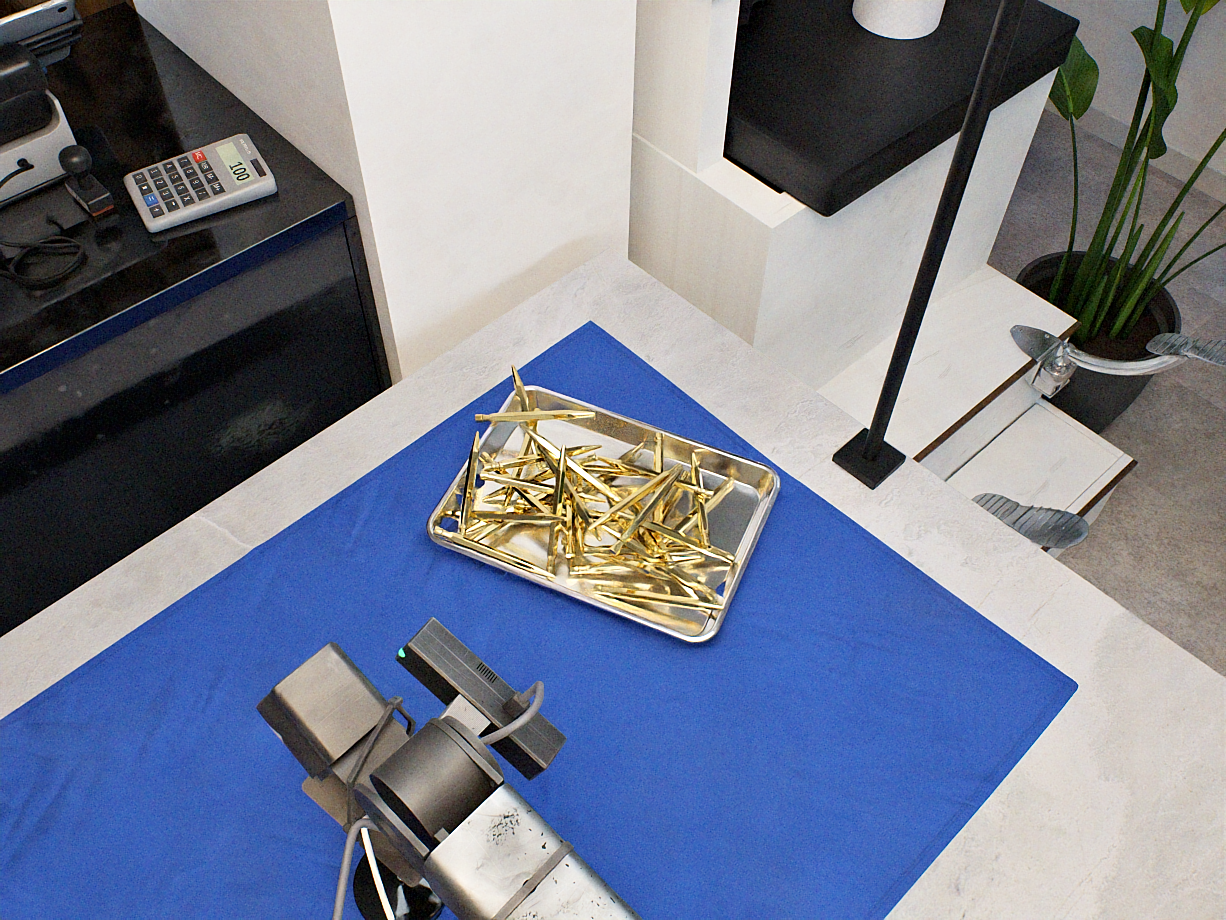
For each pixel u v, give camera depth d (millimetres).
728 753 1057
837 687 1100
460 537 1164
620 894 975
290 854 993
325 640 1125
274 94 1268
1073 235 2135
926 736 1070
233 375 1288
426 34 1146
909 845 1005
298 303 1290
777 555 1195
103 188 1216
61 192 1242
